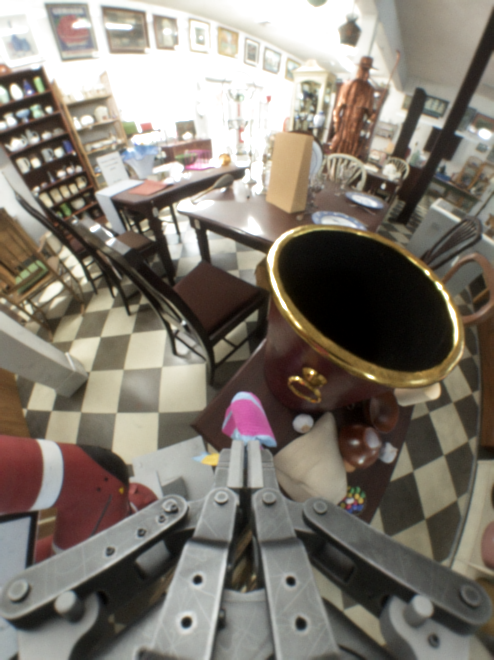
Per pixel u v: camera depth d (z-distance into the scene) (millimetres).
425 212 3164
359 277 370
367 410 394
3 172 1147
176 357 1216
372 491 342
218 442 422
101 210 2490
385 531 634
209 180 1283
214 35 1582
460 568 400
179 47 1478
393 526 641
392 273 309
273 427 442
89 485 210
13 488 114
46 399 1002
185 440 939
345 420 444
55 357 887
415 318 279
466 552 437
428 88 2398
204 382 1126
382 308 361
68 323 1378
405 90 2794
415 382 144
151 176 1196
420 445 862
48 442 196
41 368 792
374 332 398
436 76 1920
